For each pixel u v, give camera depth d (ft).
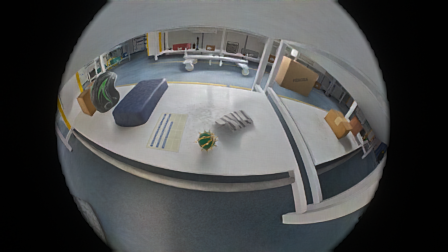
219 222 1.059
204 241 0.795
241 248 0.725
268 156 1.274
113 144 0.967
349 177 1.352
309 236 0.589
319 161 1.249
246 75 5.177
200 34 6.867
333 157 1.314
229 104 1.954
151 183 1.274
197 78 4.081
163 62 5.912
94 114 1.198
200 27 4.897
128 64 6.601
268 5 0.328
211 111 1.744
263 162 1.206
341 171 1.613
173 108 1.679
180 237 0.771
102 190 0.709
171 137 1.278
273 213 1.162
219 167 1.106
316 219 0.450
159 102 1.751
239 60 5.073
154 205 1.036
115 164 0.859
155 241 0.569
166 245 0.584
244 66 4.771
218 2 0.438
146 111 1.370
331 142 1.635
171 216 0.994
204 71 4.793
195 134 1.376
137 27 0.753
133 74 4.353
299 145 1.631
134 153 0.998
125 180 1.125
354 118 2.204
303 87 4.663
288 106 2.317
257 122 1.710
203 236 0.858
